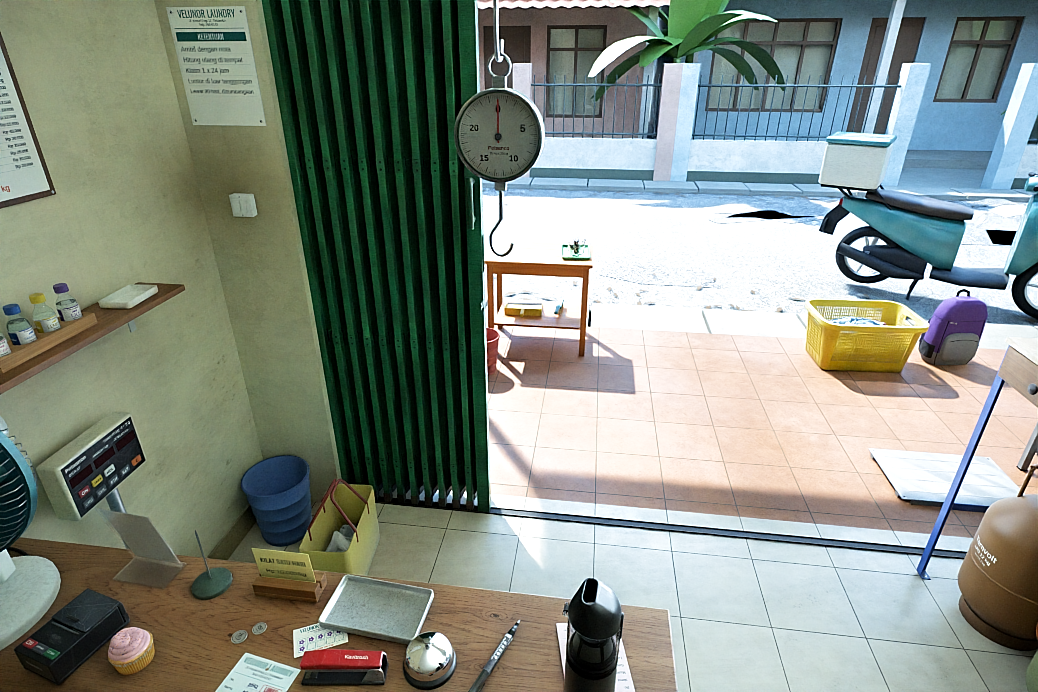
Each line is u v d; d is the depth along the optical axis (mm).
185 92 1837
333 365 2303
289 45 1764
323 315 2184
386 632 993
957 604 2060
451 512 2477
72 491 1428
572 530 2382
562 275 3532
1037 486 2618
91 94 1538
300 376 2256
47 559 1119
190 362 1982
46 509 1477
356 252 2031
